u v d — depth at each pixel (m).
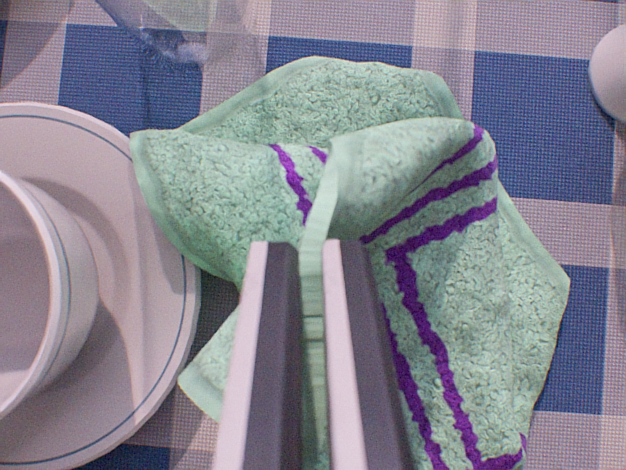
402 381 0.180
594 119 0.206
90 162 0.192
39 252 0.193
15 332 0.191
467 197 0.168
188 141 0.171
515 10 0.209
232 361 0.068
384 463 0.054
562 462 0.198
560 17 0.208
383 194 0.113
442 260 0.170
